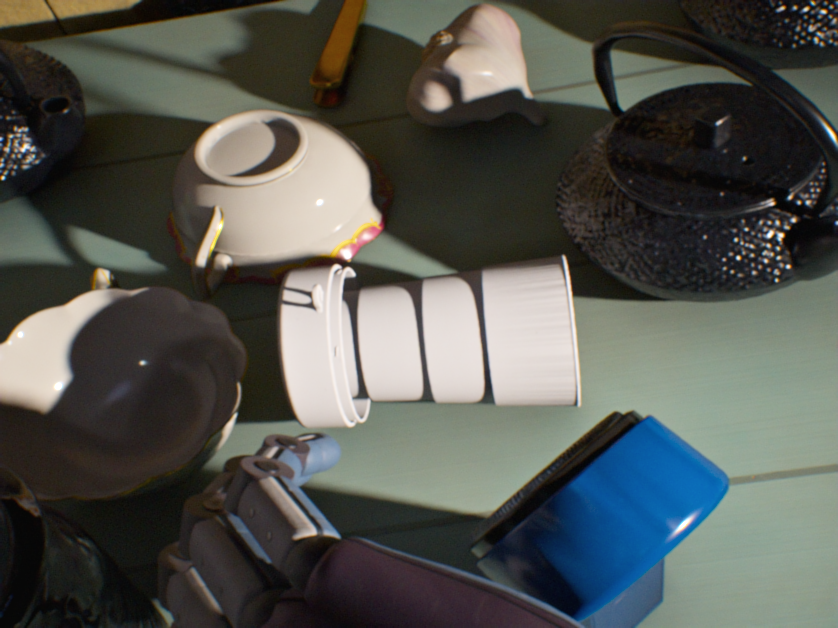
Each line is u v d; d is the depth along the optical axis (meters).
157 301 0.457
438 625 0.194
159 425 0.462
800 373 0.442
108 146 0.587
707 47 0.391
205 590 0.243
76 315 0.460
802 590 0.391
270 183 0.491
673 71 0.558
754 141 0.437
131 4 0.718
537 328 0.400
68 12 0.718
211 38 0.630
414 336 0.410
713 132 0.427
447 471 0.438
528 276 0.412
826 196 0.405
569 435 0.440
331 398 0.410
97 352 0.472
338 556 0.204
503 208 0.519
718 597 0.393
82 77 0.625
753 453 0.424
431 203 0.528
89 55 0.636
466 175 0.536
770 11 0.509
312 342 0.404
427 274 0.502
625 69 0.564
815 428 0.427
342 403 0.414
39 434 0.455
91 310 0.461
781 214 0.427
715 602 0.392
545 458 0.435
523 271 0.416
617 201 0.444
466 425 0.450
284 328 0.406
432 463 0.441
